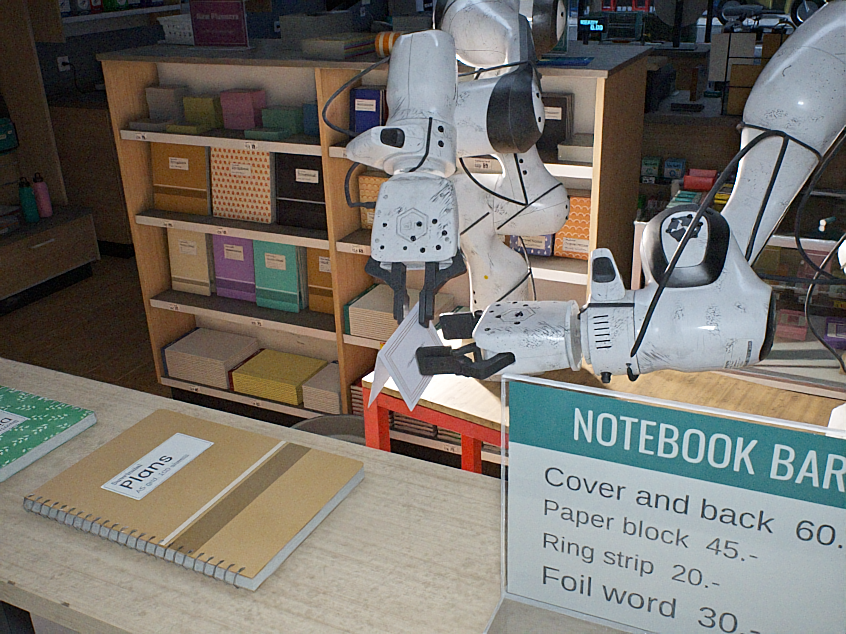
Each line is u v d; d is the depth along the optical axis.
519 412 0.479
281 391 3.057
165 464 0.671
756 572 0.456
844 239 1.169
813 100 0.911
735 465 0.438
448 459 2.864
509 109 1.051
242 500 0.624
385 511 0.626
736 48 3.690
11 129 4.393
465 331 0.995
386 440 1.741
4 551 0.599
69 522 0.623
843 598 0.441
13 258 4.190
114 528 0.599
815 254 2.312
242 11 2.757
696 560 0.469
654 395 1.588
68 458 0.706
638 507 0.471
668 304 0.848
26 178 4.677
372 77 2.670
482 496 0.639
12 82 4.449
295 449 0.684
